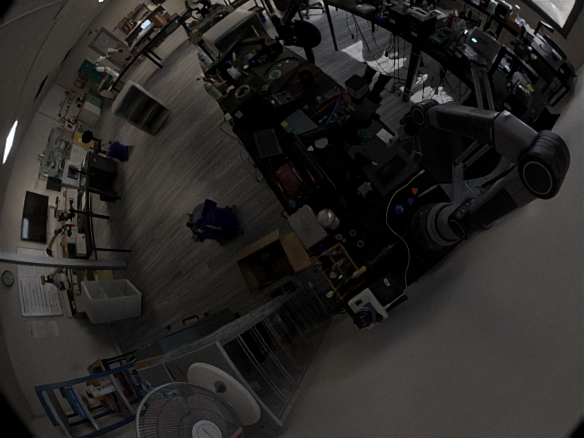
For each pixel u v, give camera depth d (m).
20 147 1.404
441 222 0.556
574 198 0.266
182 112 2.542
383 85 0.633
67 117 3.297
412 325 0.682
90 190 2.113
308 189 0.955
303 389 0.663
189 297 1.948
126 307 1.902
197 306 1.900
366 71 0.639
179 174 2.289
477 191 1.339
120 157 2.742
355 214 0.902
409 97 1.570
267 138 1.056
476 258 0.735
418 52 1.033
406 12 0.849
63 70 2.631
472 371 0.252
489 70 0.735
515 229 0.589
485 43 0.272
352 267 0.859
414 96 1.630
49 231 2.043
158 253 2.196
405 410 0.282
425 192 0.815
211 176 2.112
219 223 1.587
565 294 0.152
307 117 1.055
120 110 2.150
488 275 0.542
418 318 0.700
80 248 1.652
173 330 1.027
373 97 0.675
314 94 1.074
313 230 0.852
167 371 0.524
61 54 1.542
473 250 0.832
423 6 0.975
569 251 0.206
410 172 0.857
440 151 1.046
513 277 0.397
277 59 1.216
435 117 0.330
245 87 1.035
